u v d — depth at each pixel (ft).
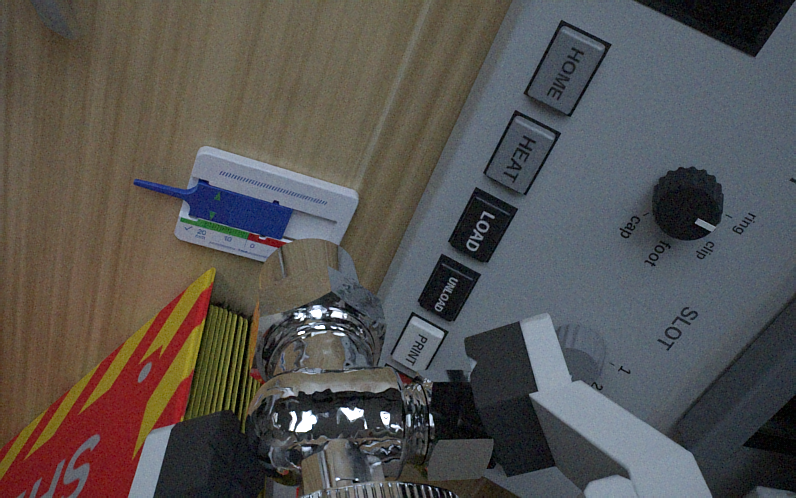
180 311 0.957
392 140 0.874
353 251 0.979
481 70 0.770
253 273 0.994
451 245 0.832
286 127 0.855
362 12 0.773
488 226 0.800
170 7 0.758
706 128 0.686
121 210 0.917
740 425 0.794
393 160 0.892
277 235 0.932
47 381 1.109
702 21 0.642
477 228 0.806
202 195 0.887
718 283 0.756
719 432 0.801
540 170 0.764
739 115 0.670
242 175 0.873
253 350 0.472
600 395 0.327
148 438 0.413
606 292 0.806
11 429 1.176
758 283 0.741
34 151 0.857
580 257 0.796
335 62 0.807
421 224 0.851
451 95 0.840
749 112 0.666
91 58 0.789
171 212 0.923
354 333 0.457
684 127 0.692
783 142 0.668
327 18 0.775
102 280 0.988
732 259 0.738
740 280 0.746
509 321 0.870
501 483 1.006
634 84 0.689
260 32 0.781
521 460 0.372
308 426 0.387
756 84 0.653
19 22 0.760
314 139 0.867
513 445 0.365
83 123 0.838
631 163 0.727
